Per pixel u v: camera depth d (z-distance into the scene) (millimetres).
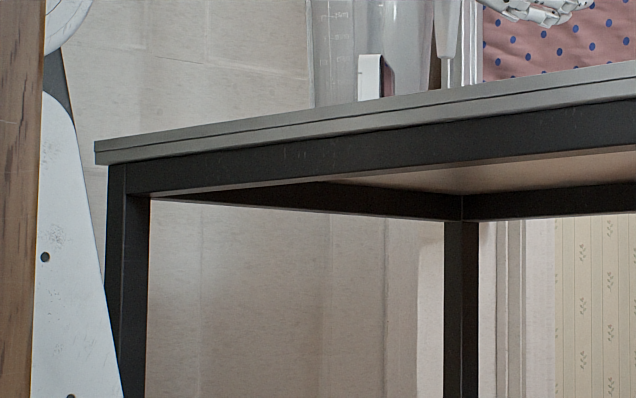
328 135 1262
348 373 2682
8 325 415
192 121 2493
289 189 1646
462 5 1888
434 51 3994
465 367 1830
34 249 424
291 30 2672
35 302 981
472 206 1837
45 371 982
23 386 417
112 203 1501
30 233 423
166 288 2429
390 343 2811
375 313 2739
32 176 425
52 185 998
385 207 1752
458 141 1159
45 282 988
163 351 2415
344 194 1706
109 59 2391
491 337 4145
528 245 4134
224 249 2529
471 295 1849
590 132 1066
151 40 2453
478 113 1133
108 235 1501
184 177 1416
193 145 1394
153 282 2413
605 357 4370
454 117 1152
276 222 2611
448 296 1852
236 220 2552
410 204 1783
